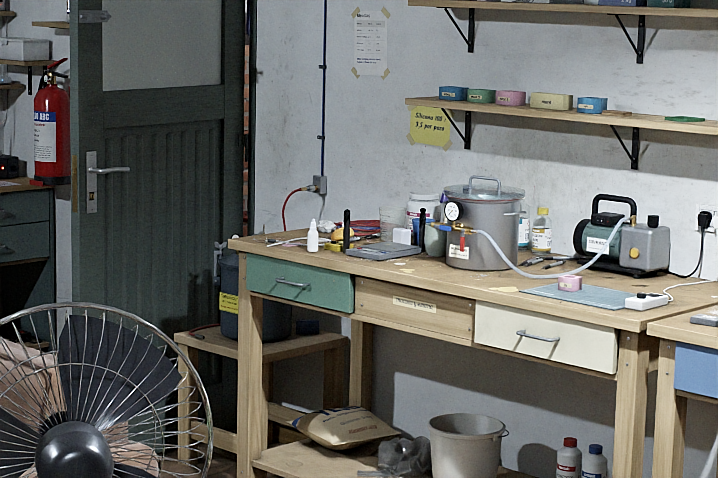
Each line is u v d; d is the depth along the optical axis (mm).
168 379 2200
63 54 6226
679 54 4232
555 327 3878
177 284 5344
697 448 4327
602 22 4397
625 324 3718
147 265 5217
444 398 4976
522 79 4618
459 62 4782
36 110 6106
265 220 5485
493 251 4269
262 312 4755
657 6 4112
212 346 5054
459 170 4829
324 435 4849
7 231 6218
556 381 4650
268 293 4619
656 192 4331
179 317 5373
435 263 4383
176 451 5405
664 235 4227
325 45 5177
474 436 4409
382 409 5178
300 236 4786
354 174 5152
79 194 4913
